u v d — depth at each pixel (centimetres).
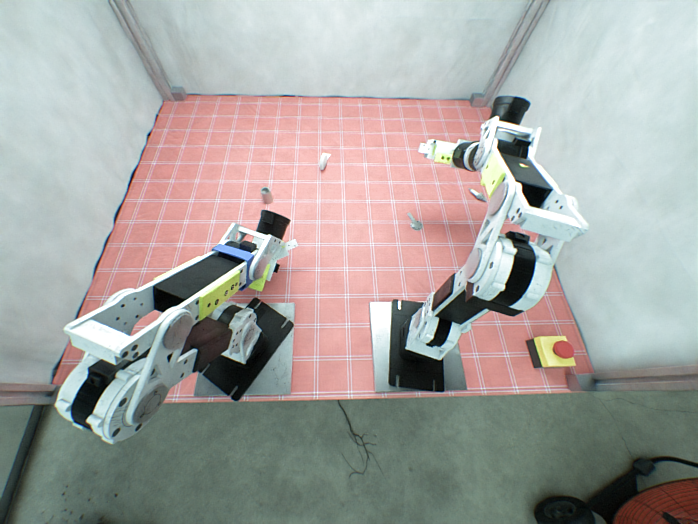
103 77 77.0
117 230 79.5
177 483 117.1
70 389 26.6
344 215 84.6
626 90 59.5
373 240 81.1
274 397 62.2
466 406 134.1
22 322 55.8
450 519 115.1
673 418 134.7
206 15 84.8
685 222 49.6
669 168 52.3
